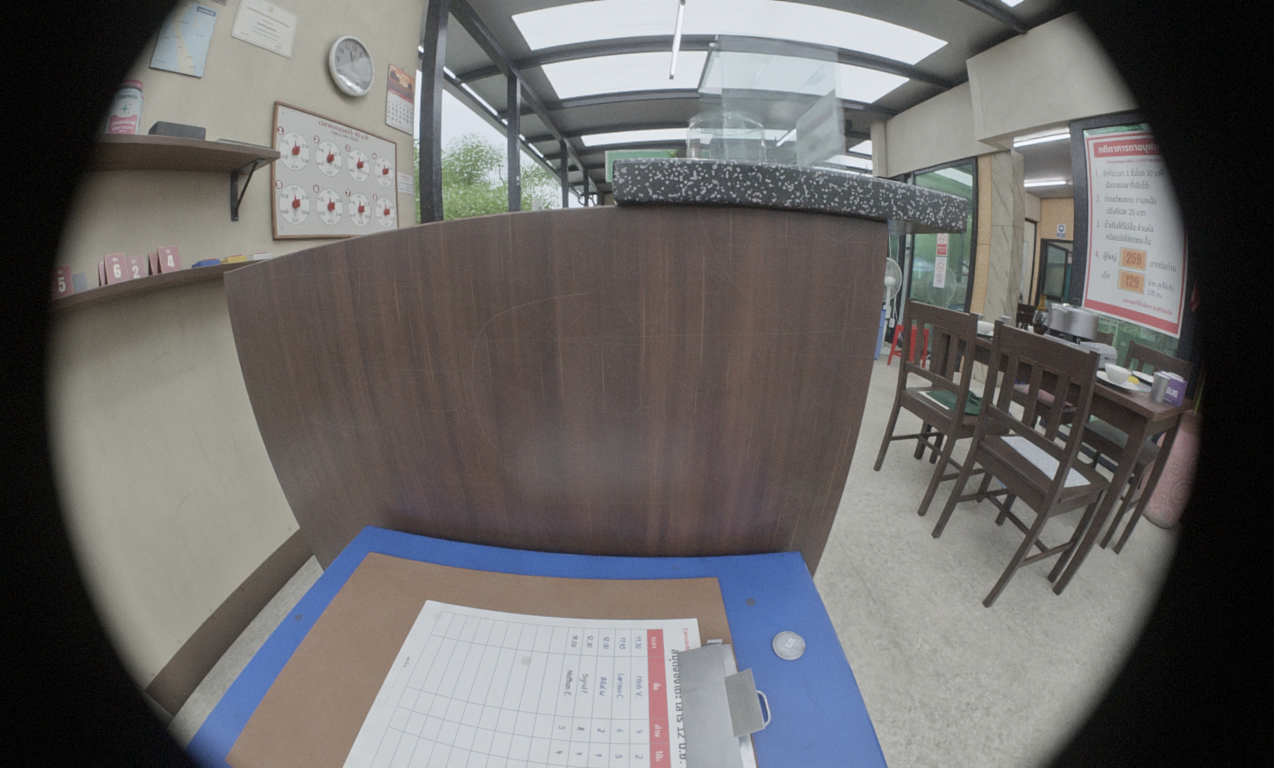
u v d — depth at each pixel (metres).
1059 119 1.067
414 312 0.252
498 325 0.252
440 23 1.396
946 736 0.402
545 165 6.144
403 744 0.122
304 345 0.268
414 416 0.281
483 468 0.291
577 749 0.138
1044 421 1.670
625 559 0.292
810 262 0.225
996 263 2.369
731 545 0.303
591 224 0.227
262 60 0.598
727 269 0.231
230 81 0.517
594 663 0.194
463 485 0.299
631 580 0.266
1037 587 0.672
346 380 0.275
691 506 0.291
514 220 0.228
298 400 0.287
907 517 1.216
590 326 0.249
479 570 0.270
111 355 0.345
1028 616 0.594
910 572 0.947
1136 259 0.782
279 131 0.785
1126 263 0.870
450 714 0.149
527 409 0.271
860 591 0.927
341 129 1.084
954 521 1.124
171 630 0.367
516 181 2.997
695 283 0.235
